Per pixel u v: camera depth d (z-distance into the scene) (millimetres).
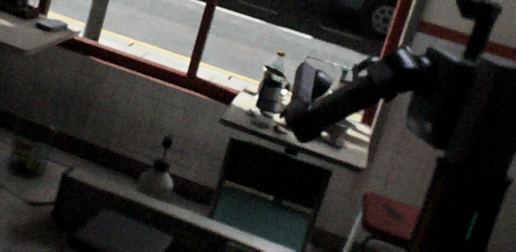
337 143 3138
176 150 3990
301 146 3011
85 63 4065
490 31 2424
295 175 2631
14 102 4203
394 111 3675
